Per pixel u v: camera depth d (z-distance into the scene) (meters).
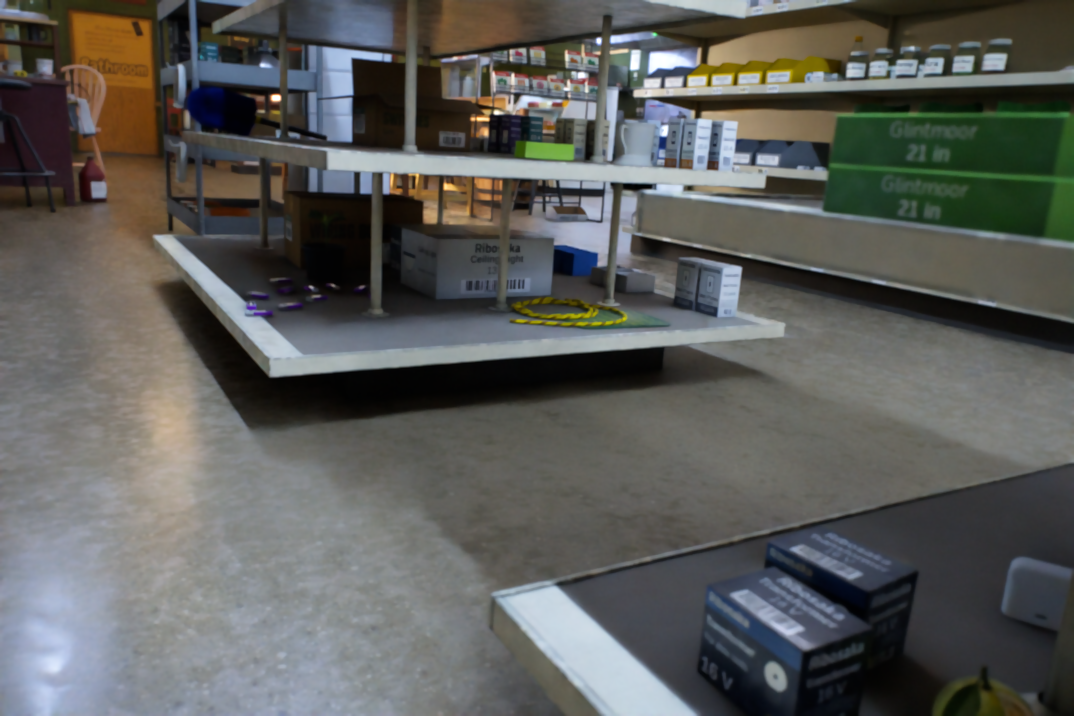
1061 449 1.714
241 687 0.828
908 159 0.508
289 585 1.018
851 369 2.270
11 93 4.779
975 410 1.954
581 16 1.982
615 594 0.750
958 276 0.446
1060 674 0.599
